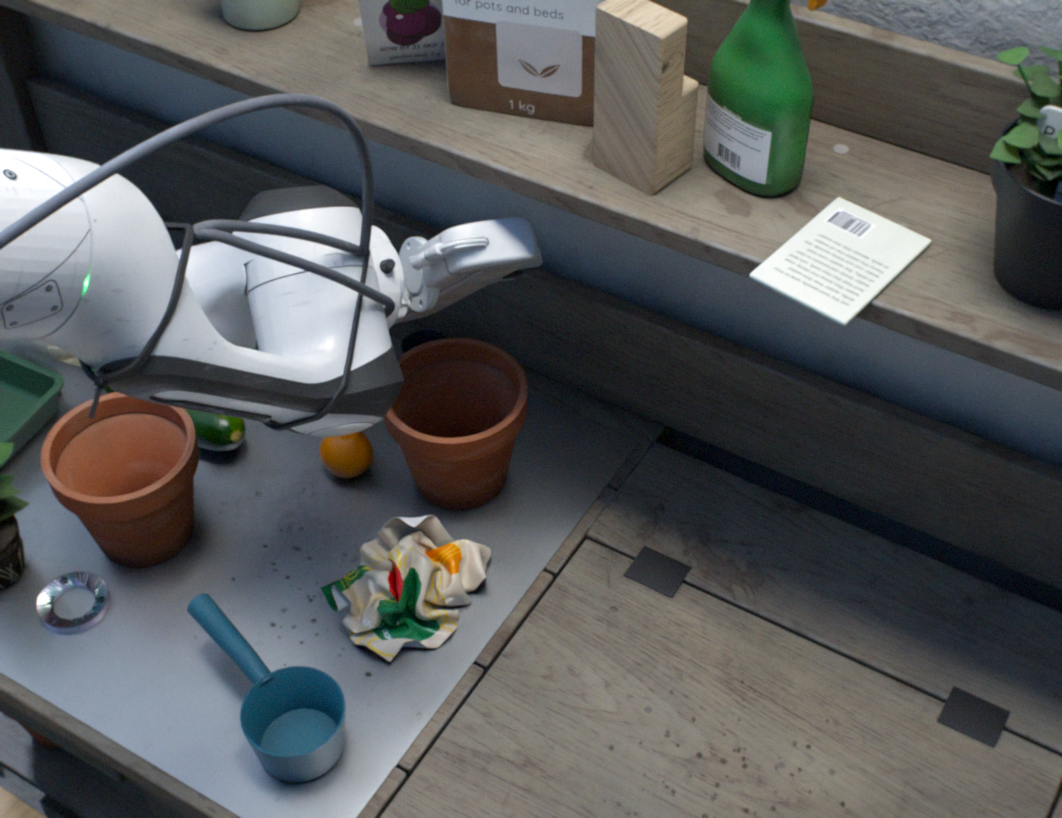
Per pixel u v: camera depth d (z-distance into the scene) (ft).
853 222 3.459
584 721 4.102
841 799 3.917
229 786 3.989
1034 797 3.906
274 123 5.168
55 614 4.373
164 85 5.371
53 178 2.730
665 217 3.512
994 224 3.462
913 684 4.158
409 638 4.292
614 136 3.539
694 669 4.209
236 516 4.641
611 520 4.589
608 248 4.663
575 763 4.012
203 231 3.012
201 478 4.754
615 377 4.834
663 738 4.058
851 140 3.701
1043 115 3.004
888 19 3.612
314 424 3.450
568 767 4.004
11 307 2.667
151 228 2.911
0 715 6.621
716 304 4.564
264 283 3.462
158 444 4.544
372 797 3.959
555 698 4.155
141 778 4.046
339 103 3.871
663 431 4.869
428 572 4.255
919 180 3.583
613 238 4.622
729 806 3.912
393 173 4.994
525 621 4.342
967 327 3.225
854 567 4.439
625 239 4.596
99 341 2.910
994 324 3.229
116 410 4.488
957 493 4.330
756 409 4.566
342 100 3.880
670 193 3.574
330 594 4.297
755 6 3.276
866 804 3.905
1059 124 3.003
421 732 4.092
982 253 3.392
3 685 4.235
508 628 4.324
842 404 4.350
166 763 4.042
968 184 3.567
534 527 4.578
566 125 3.777
